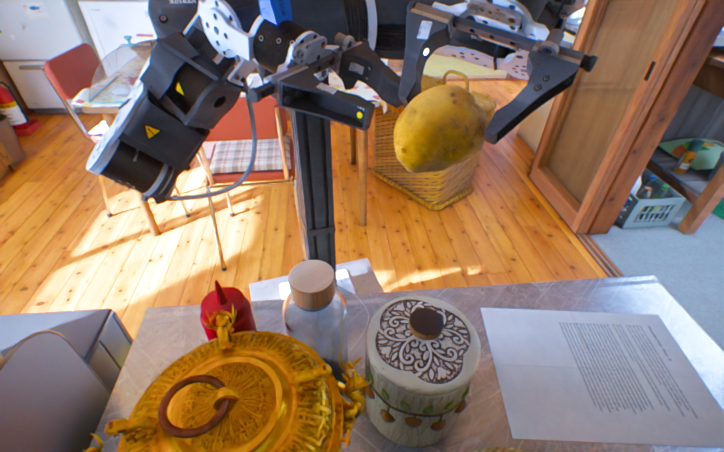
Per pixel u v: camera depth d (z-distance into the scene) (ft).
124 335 2.160
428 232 6.732
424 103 1.089
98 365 1.909
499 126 1.065
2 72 9.318
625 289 2.242
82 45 5.965
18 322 1.956
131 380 1.748
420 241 6.543
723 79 6.084
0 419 1.220
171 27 1.609
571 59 1.027
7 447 1.240
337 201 7.393
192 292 5.568
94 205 7.129
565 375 1.810
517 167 8.543
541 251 6.413
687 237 6.779
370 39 1.907
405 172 7.389
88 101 4.943
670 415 1.674
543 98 1.108
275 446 0.878
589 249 6.475
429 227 6.840
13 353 1.280
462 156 1.143
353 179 8.014
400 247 6.414
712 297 5.709
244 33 1.259
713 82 6.242
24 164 8.193
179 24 1.611
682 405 1.710
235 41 1.291
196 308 2.061
